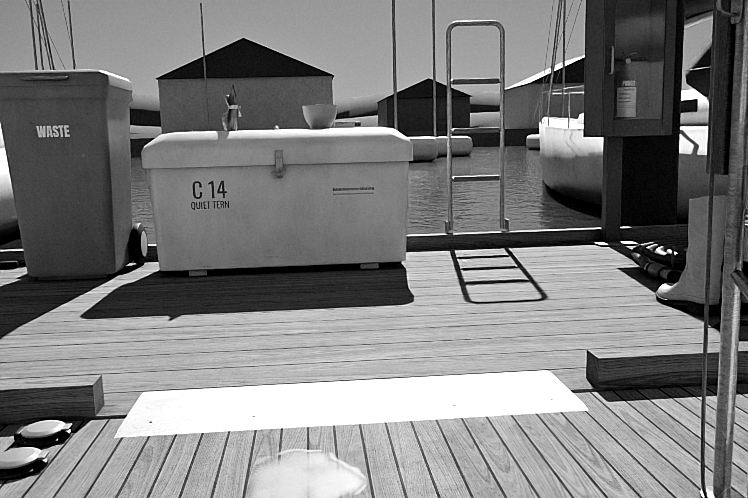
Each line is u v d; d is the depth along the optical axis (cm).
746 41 99.5
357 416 147.0
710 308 219.5
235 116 319.2
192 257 306.6
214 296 268.4
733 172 102.7
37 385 151.3
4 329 227.4
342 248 311.5
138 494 117.3
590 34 346.7
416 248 369.6
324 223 308.7
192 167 299.4
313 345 200.4
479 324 218.1
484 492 114.9
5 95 287.9
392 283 283.8
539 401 152.6
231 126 320.0
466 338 203.3
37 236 303.2
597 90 341.0
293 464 126.7
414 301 251.3
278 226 307.3
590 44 347.2
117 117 312.6
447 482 118.6
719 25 99.7
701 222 217.8
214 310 245.8
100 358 193.4
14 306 260.4
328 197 306.7
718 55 100.3
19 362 191.7
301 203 306.2
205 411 151.9
